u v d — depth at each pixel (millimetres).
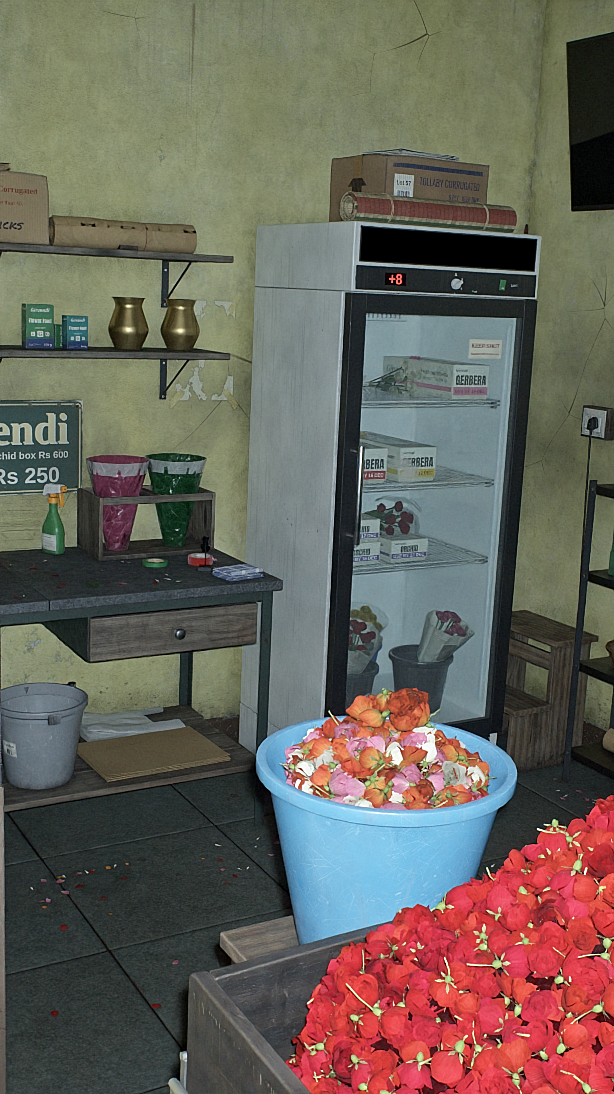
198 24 3884
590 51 4114
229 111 3994
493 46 4437
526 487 4789
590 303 4413
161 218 3954
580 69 4172
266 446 4125
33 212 3503
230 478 4270
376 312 3654
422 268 3702
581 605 4209
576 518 4552
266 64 4023
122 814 3909
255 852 3689
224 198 4047
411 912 1304
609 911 1112
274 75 4045
